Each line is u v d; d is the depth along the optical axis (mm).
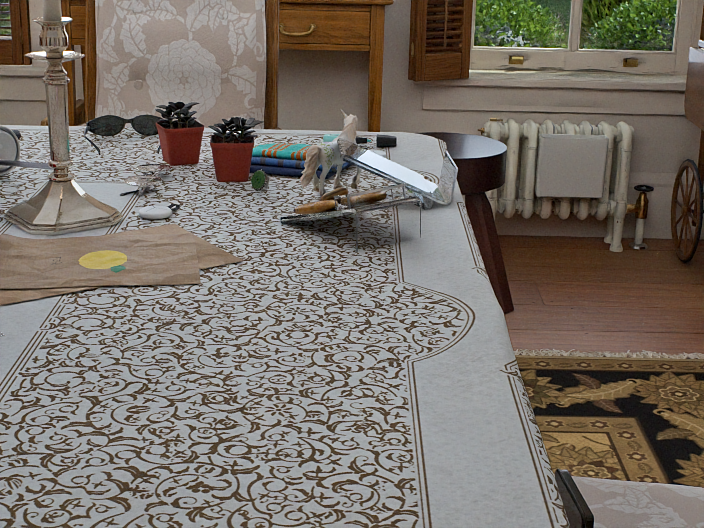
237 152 1673
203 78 2404
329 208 1425
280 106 4019
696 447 2586
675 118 4026
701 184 3698
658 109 4000
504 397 999
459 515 820
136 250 1369
